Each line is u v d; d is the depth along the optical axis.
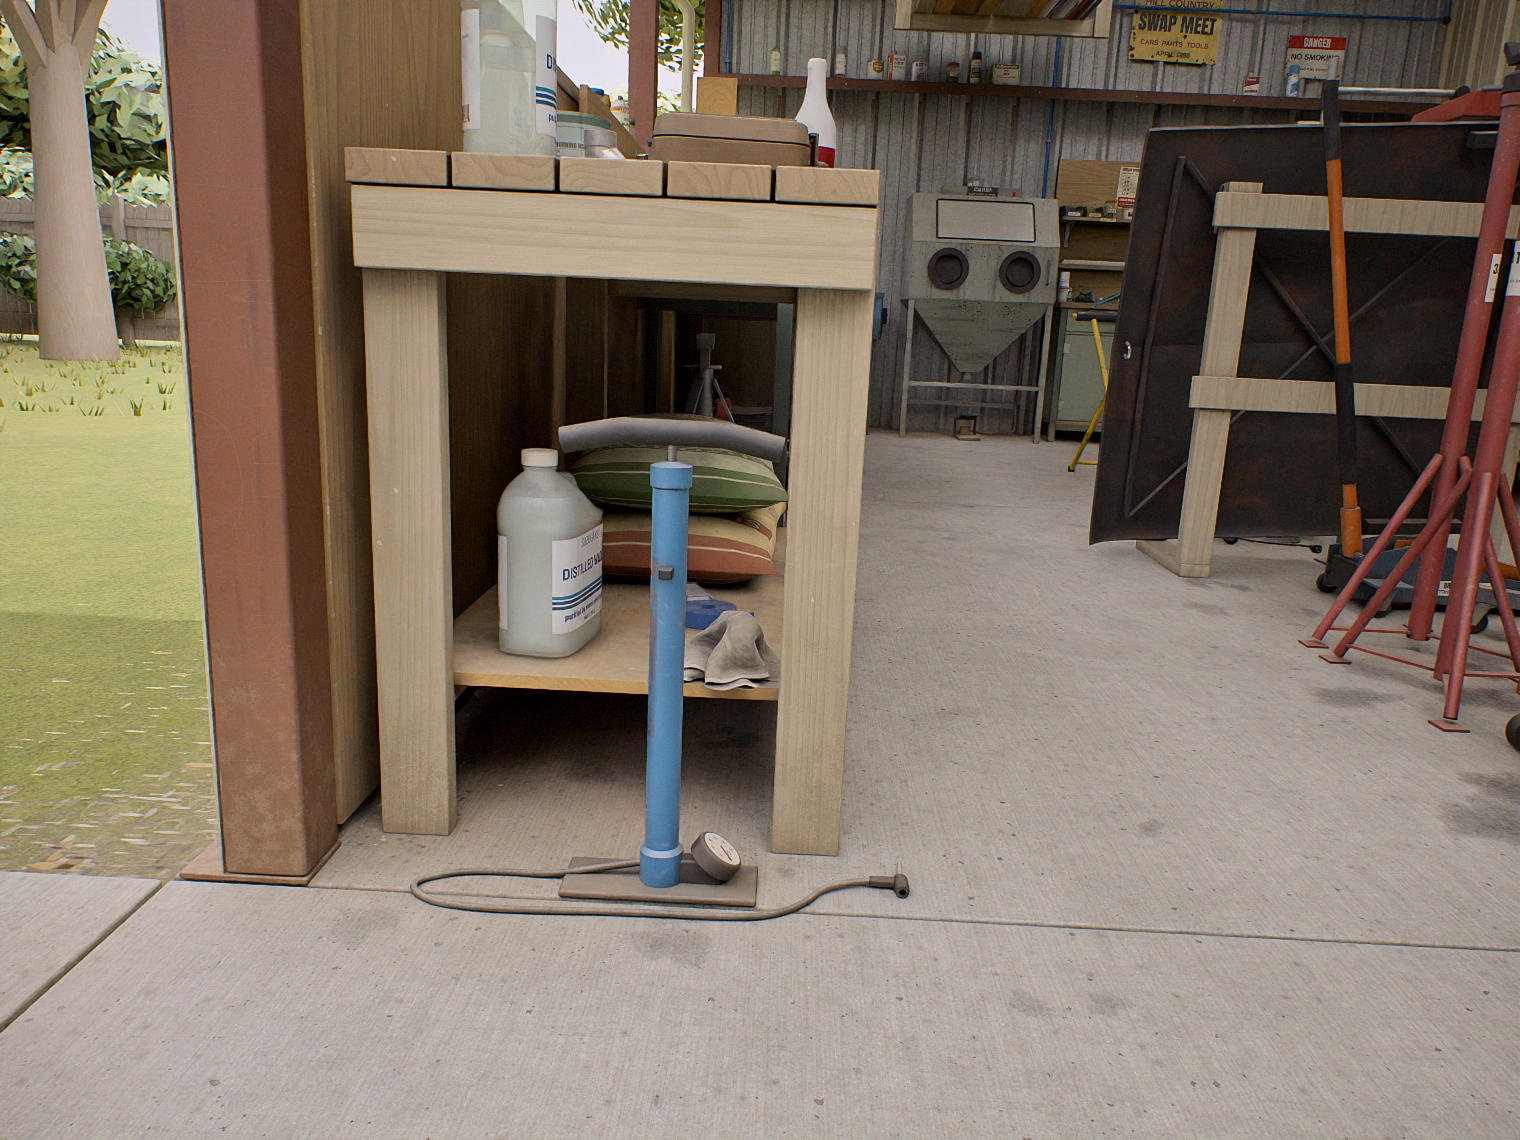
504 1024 1.085
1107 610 2.828
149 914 1.248
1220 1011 1.159
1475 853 1.552
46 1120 0.933
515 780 1.647
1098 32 6.447
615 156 1.438
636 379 3.921
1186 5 6.949
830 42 7.054
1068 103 7.129
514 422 2.208
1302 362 3.368
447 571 1.399
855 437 1.331
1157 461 3.519
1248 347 3.380
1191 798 1.694
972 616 2.708
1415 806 1.702
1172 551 3.450
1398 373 3.415
